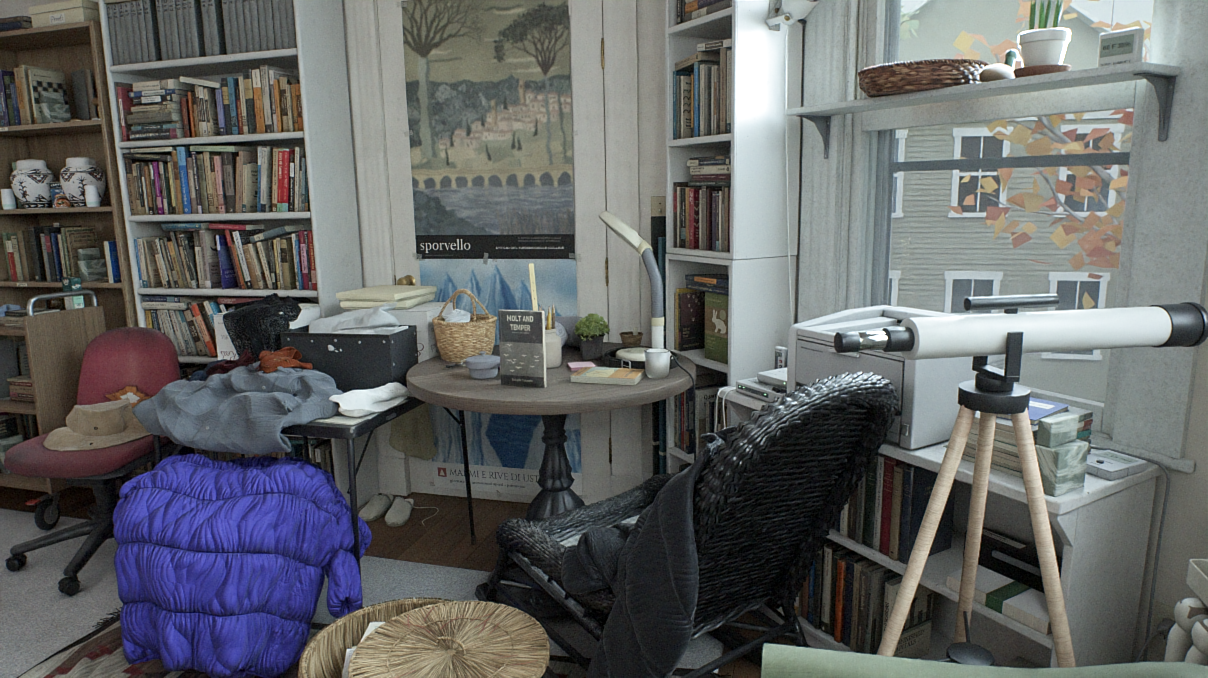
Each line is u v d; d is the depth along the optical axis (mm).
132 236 3158
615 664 1597
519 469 3211
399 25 2986
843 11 2218
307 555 2061
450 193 3058
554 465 2443
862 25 2255
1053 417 1456
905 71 1776
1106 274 1719
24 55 3458
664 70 2753
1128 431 1656
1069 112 1735
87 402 2932
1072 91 1722
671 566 1441
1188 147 1494
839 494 1799
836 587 2085
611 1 2740
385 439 3345
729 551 1667
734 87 2251
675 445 2779
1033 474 1235
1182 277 1532
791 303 2418
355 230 3153
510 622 1793
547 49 2847
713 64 2442
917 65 1762
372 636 1743
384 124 3083
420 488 3365
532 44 2858
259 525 1979
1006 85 1652
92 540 2668
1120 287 1681
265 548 1987
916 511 1860
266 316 2506
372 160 3107
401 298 2651
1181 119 1500
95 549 2654
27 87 3200
